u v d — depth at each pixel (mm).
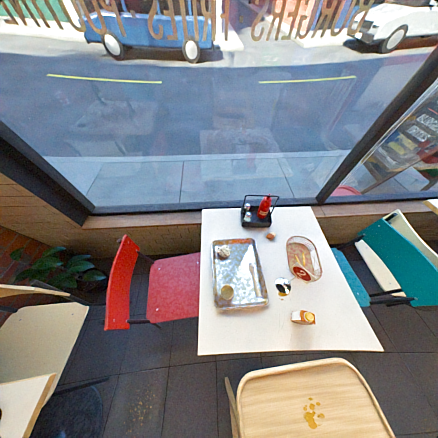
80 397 1050
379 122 775
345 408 534
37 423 1004
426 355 1200
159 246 1433
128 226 1102
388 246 876
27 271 979
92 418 1005
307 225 925
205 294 709
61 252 1385
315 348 608
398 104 709
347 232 1457
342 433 508
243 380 551
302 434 504
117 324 646
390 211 1199
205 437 970
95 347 1187
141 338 1211
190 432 979
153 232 1227
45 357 817
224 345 608
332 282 744
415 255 783
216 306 660
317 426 512
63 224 1069
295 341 618
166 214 1163
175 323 1264
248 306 661
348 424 518
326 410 530
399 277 845
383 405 1059
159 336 1217
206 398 1045
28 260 1166
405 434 1006
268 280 746
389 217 925
